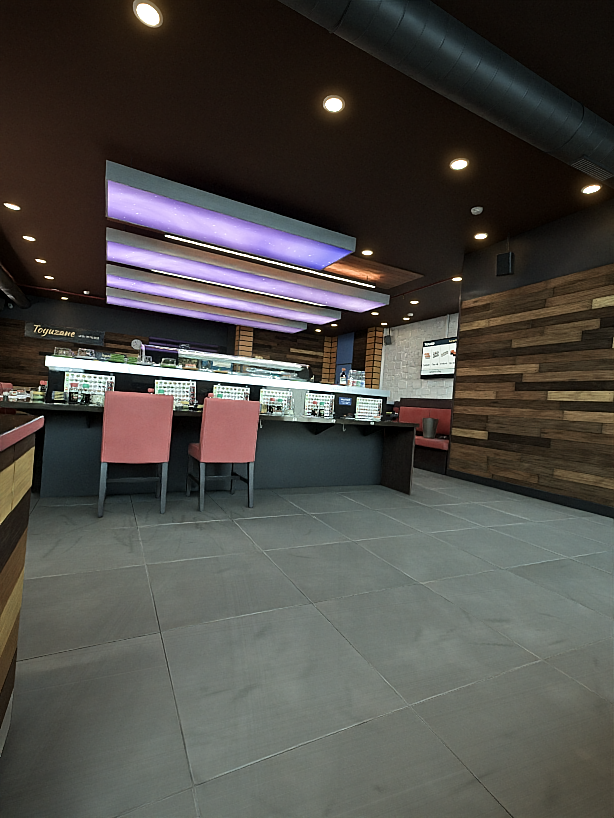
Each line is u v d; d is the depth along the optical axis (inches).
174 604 63.10
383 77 103.87
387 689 47.66
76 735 38.82
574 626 65.96
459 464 206.57
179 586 69.05
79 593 64.75
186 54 101.63
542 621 66.63
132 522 100.91
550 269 170.52
